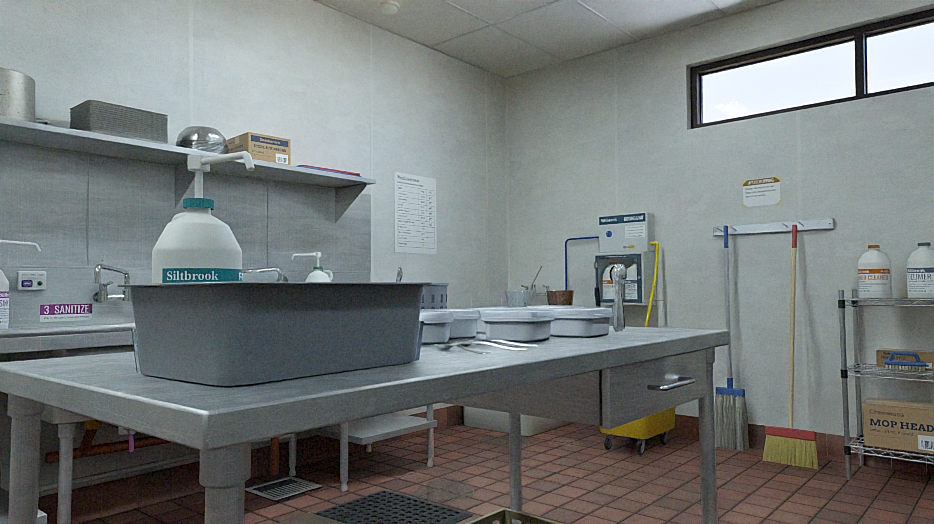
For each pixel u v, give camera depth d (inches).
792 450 145.49
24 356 99.72
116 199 121.29
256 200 143.19
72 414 92.25
